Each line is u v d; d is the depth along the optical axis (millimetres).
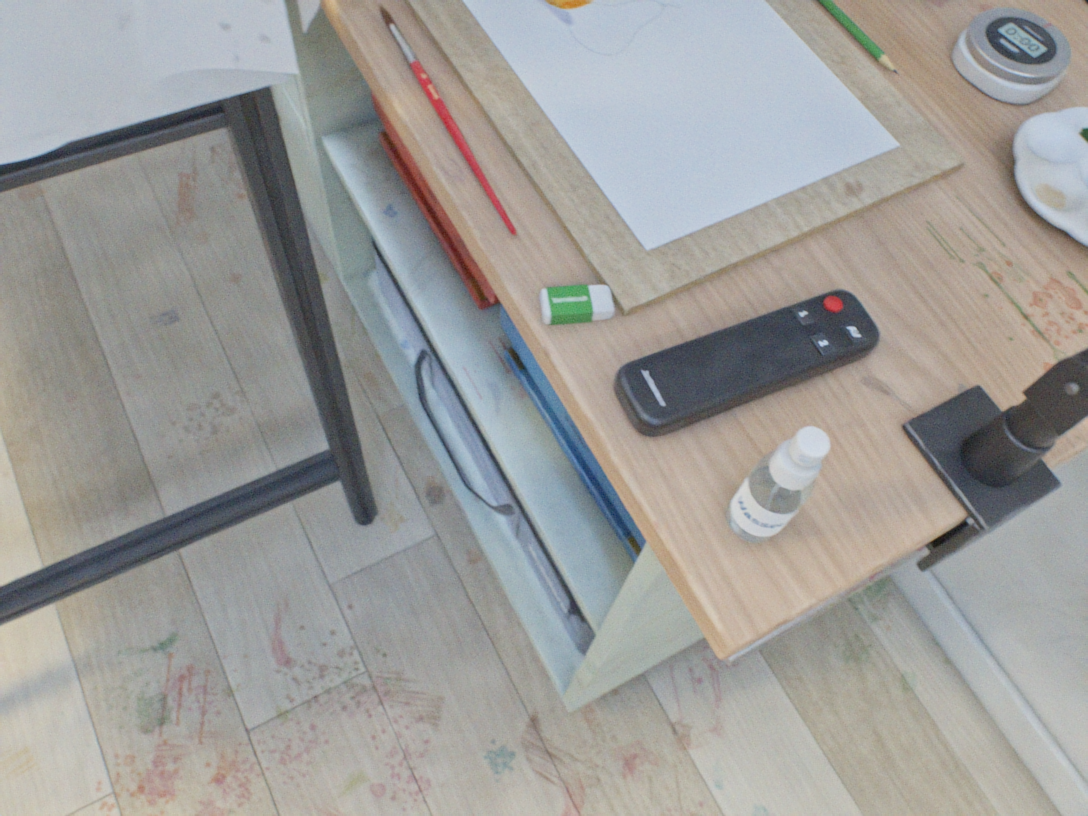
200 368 1377
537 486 909
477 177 566
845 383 527
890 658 1275
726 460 495
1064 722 1134
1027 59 643
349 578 1248
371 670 1193
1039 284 578
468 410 1130
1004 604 1145
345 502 1299
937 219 596
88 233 1472
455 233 973
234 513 1053
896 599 1315
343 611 1226
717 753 1188
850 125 616
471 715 1179
